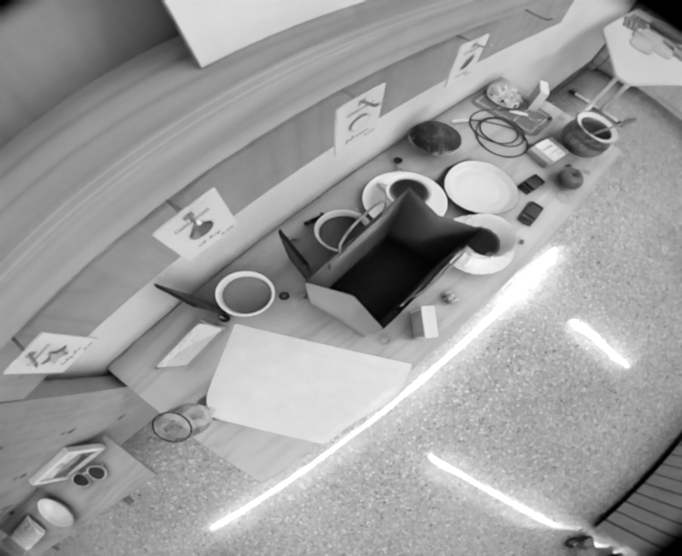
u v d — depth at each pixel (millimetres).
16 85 130
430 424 1441
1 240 144
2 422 401
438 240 621
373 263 758
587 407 1441
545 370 1483
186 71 164
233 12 140
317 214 782
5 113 140
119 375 711
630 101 1839
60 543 1261
